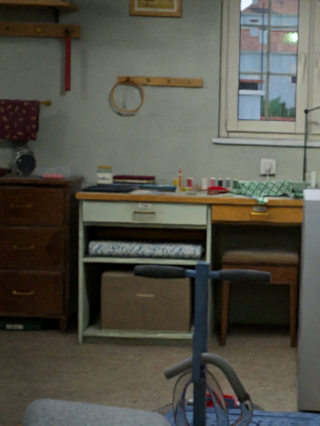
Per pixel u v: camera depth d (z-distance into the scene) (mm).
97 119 5704
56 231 5397
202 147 5745
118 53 5662
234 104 5773
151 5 5630
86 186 5749
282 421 3467
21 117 5599
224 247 5821
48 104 5678
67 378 4589
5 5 5490
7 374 4620
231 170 5767
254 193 5282
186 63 5683
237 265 5277
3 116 5594
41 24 5608
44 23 5612
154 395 4371
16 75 5658
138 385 4517
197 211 5161
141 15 5627
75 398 4285
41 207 5378
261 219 5178
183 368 2643
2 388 4394
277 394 4454
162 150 5739
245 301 5866
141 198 5127
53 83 5670
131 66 5674
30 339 5310
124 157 5736
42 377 4591
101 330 5270
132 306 5263
